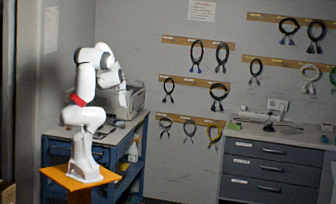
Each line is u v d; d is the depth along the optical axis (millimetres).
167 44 4411
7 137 3585
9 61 3477
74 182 3077
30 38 3455
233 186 4032
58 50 3832
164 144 4605
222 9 4261
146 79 4512
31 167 3656
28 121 3586
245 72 4332
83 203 3214
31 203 3719
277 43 4232
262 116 4308
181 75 4444
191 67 4356
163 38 4385
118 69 3476
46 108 3759
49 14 3604
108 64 3057
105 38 4507
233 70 4348
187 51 4390
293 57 4230
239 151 3964
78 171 3114
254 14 4197
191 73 4423
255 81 4331
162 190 4701
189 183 4636
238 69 4338
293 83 4274
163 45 4420
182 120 4503
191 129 4527
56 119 3958
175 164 4624
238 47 4300
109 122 4047
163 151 4621
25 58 3492
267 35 4234
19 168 3677
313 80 4237
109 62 3058
